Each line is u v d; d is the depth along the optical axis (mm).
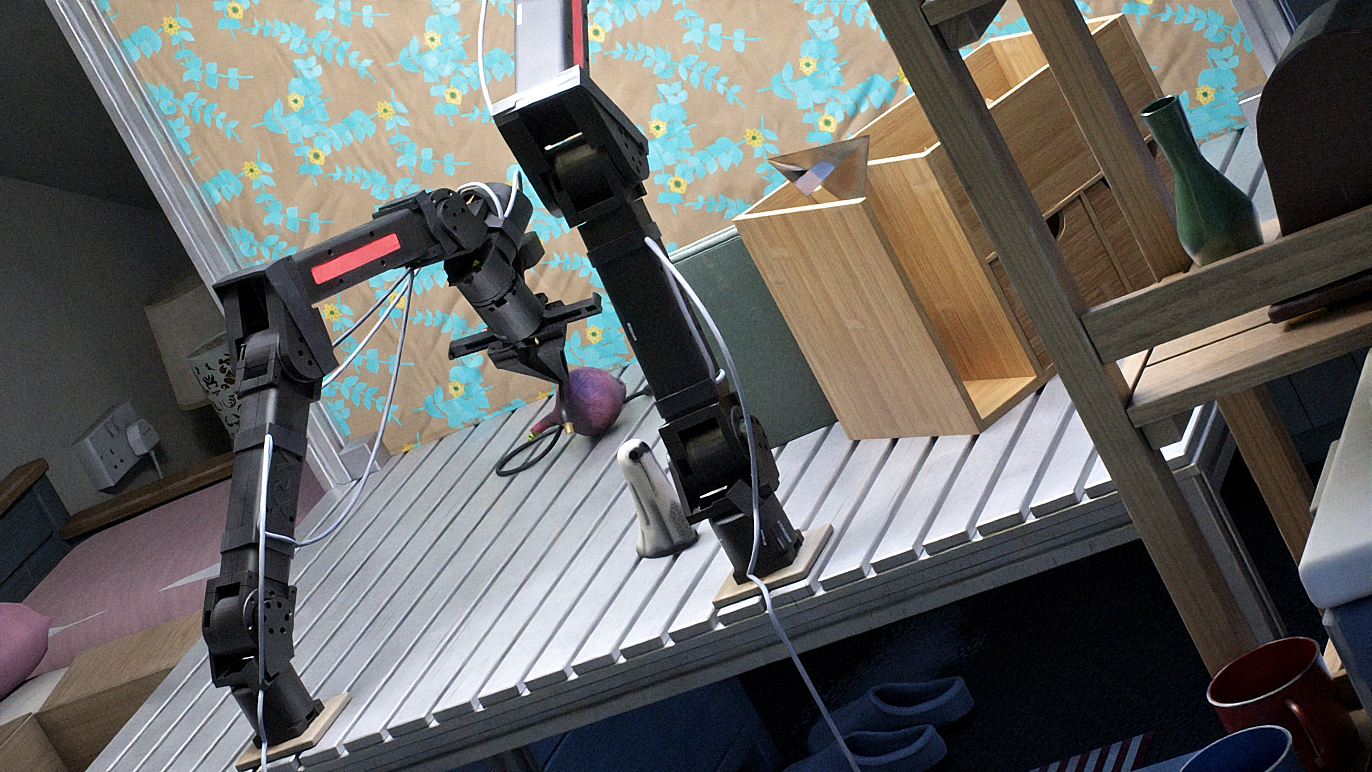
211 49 3874
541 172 2973
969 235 3085
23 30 4946
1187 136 2563
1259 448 2722
